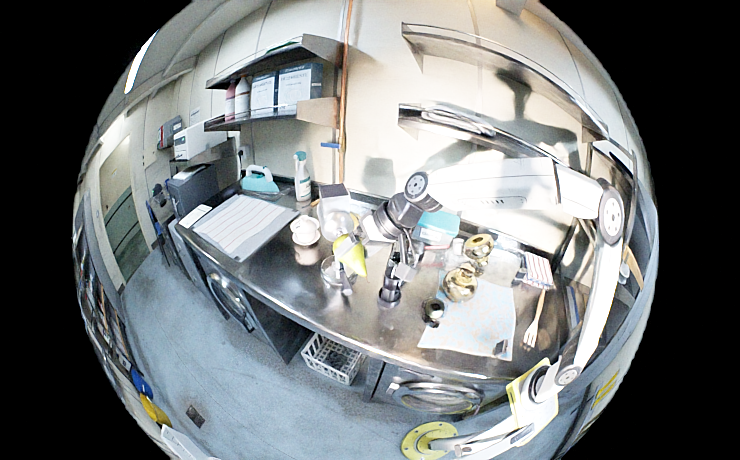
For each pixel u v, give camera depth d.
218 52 0.789
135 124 0.752
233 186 1.257
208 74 0.958
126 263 1.547
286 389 1.114
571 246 0.689
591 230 0.465
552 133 0.513
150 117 1.051
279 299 0.631
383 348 0.529
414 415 1.006
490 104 0.608
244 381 1.082
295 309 0.609
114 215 1.218
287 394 1.084
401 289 0.691
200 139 1.002
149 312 1.191
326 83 0.820
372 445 0.817
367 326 0.582
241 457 0.451
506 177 0.229
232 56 0.815
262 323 0.950
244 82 0.767
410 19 0.477
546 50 0.203
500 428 0.228
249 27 0.617
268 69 0.846
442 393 0.631
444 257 0.815
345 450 0.772
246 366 1.188
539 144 0.582
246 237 0.838
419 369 0.500
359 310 0.624
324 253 0.806
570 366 0.162
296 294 0.653
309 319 0.588
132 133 0.783
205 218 0.944
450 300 0.655
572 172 0.157
